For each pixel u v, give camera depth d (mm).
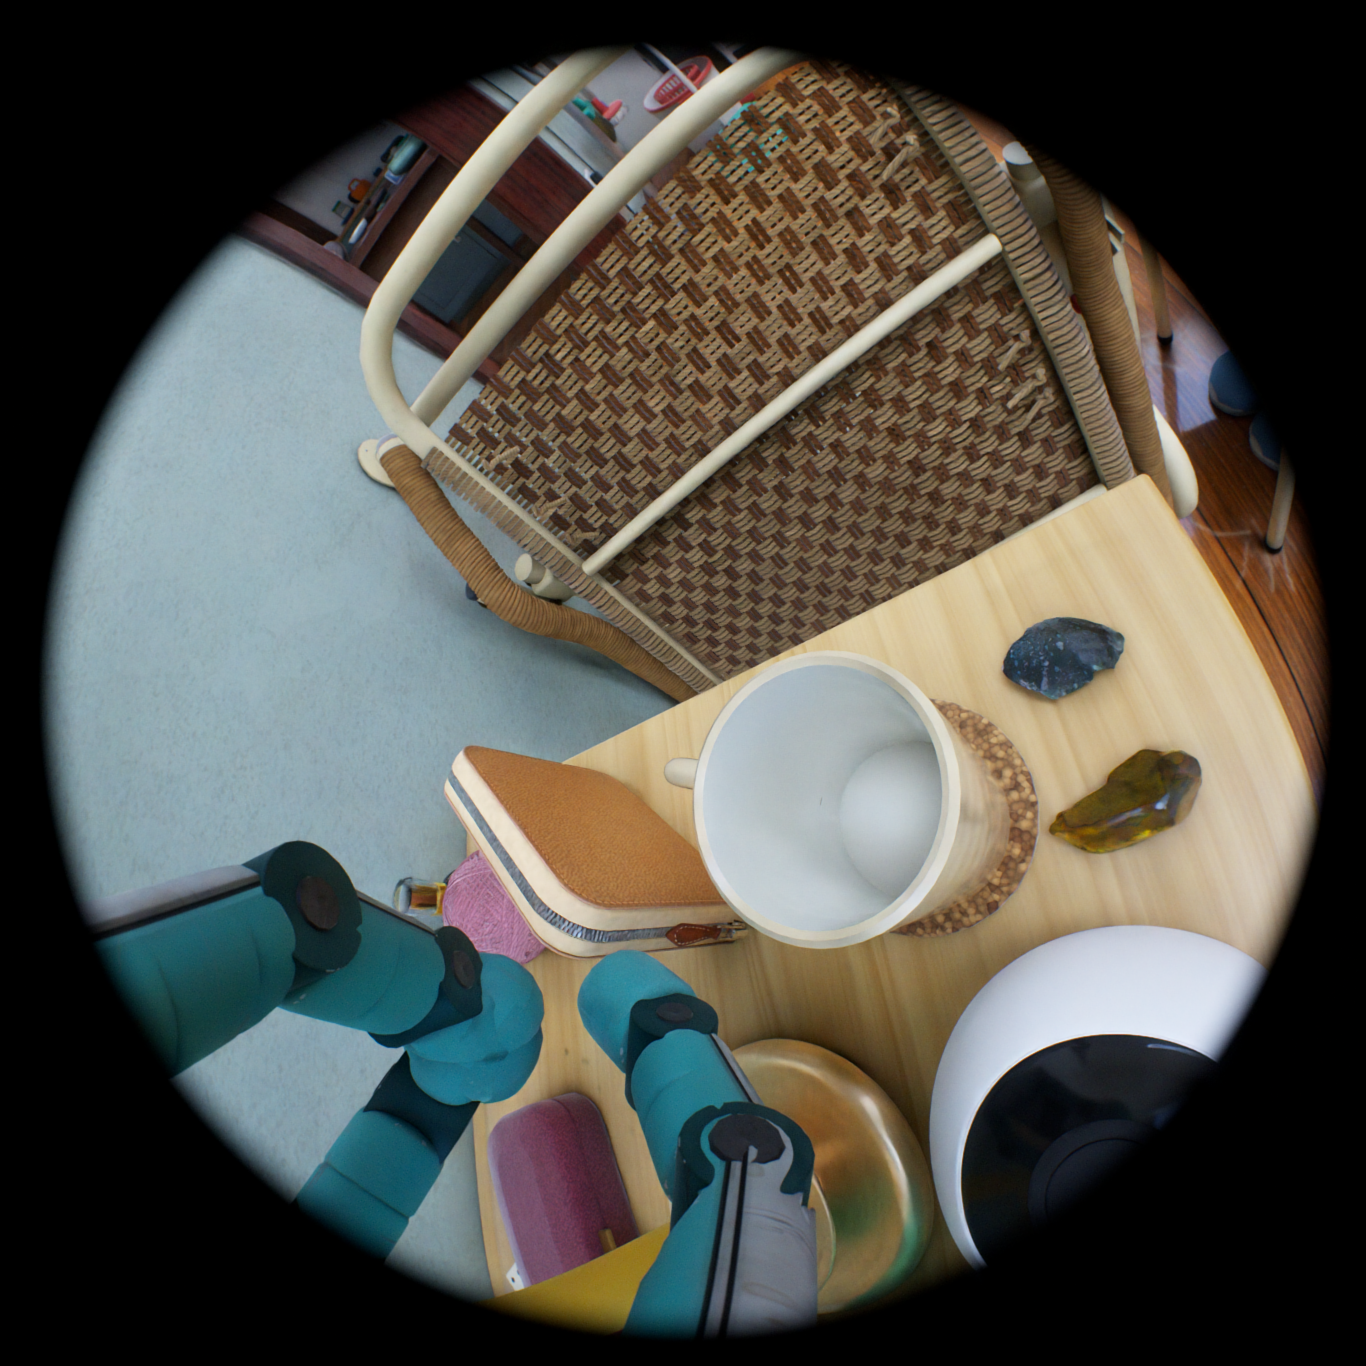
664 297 357
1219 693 160
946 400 394
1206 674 164
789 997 229
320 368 480
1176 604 174
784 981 233
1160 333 695
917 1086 188
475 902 288
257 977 55
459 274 2826
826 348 375
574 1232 221
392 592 460
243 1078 257
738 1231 53
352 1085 299
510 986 101
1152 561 182
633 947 202
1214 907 147
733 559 500
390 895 366
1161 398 706
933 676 226
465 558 447
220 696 327
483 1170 320
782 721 180
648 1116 82
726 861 160
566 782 279
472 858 311
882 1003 205
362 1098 300
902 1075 193
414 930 88
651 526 481
